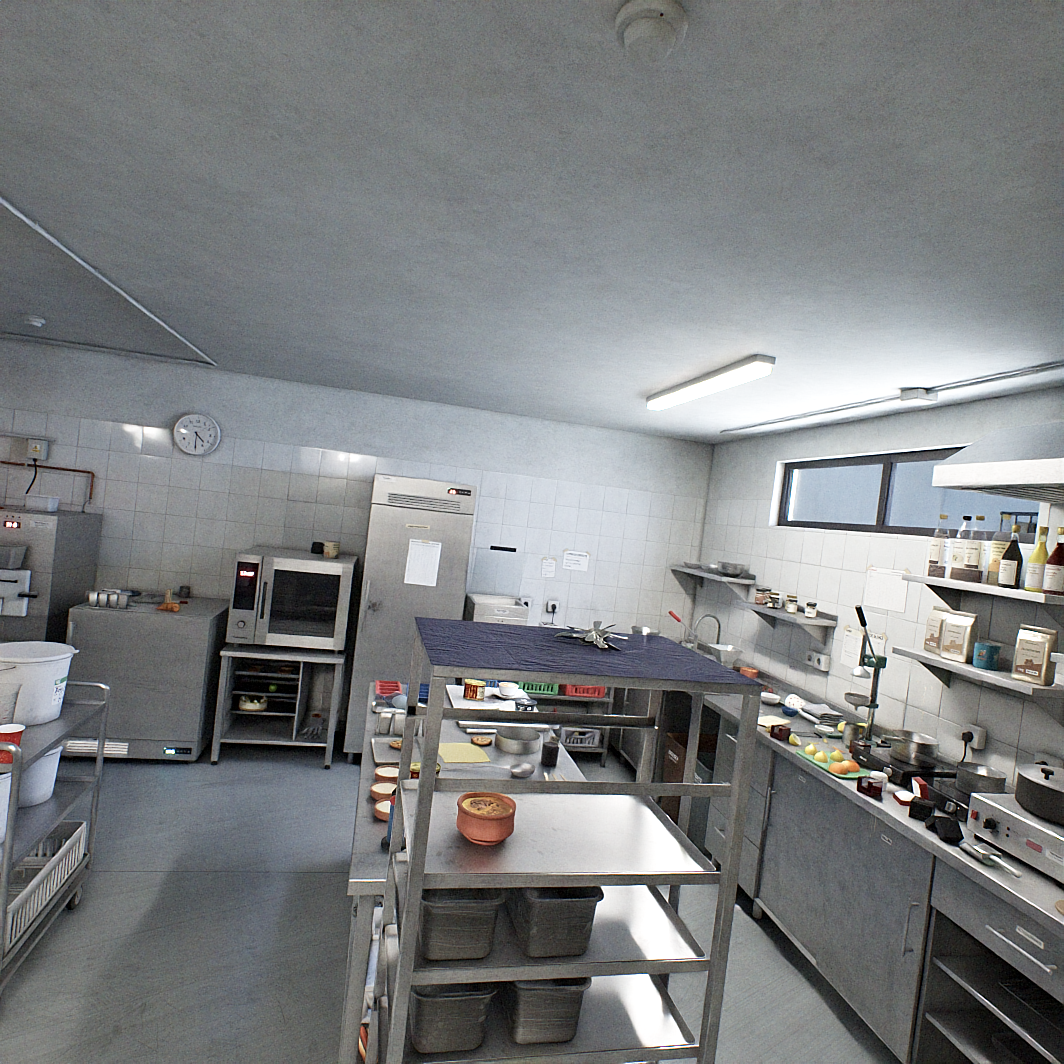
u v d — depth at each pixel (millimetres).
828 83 1129
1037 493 2404
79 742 4106
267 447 4984
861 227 1613
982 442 2611
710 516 5618
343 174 1656
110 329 3890
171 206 1983
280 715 4521
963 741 2964
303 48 1199
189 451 4855
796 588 4349
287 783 4193
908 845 2401
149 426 4821
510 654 1282
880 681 3545
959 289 1908
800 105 1194
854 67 1084
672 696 4549
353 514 5132
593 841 1404
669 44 1016
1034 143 1222
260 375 4914
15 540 4075
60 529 4165
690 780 1488
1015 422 2944
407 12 1080
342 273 2406
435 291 2485
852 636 3785
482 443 5311
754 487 4997
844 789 2710
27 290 3201
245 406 4945
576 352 3141
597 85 1205
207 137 1554
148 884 3007
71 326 3937
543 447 5412
